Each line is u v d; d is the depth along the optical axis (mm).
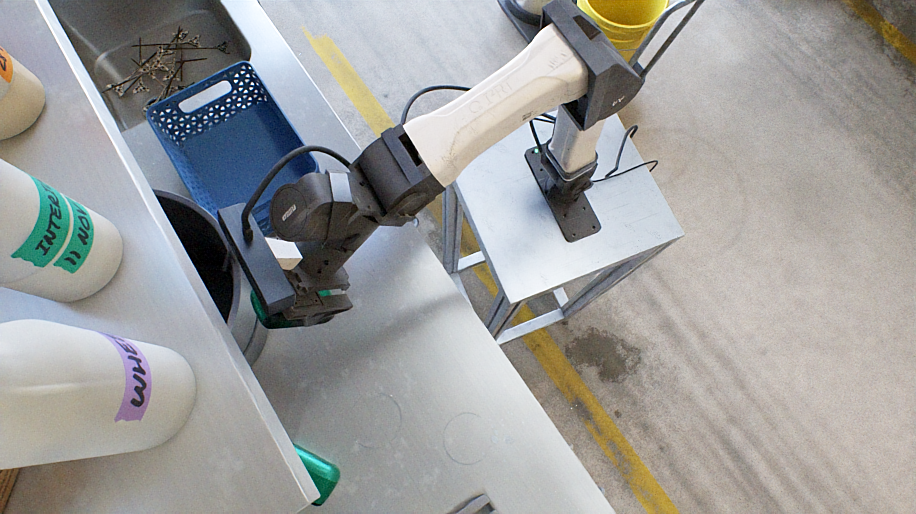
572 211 891
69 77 402
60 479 313
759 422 1682
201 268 867
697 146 2000
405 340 841
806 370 1739
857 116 2063
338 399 810
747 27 2189
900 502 1617
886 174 1984
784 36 2180
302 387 814
